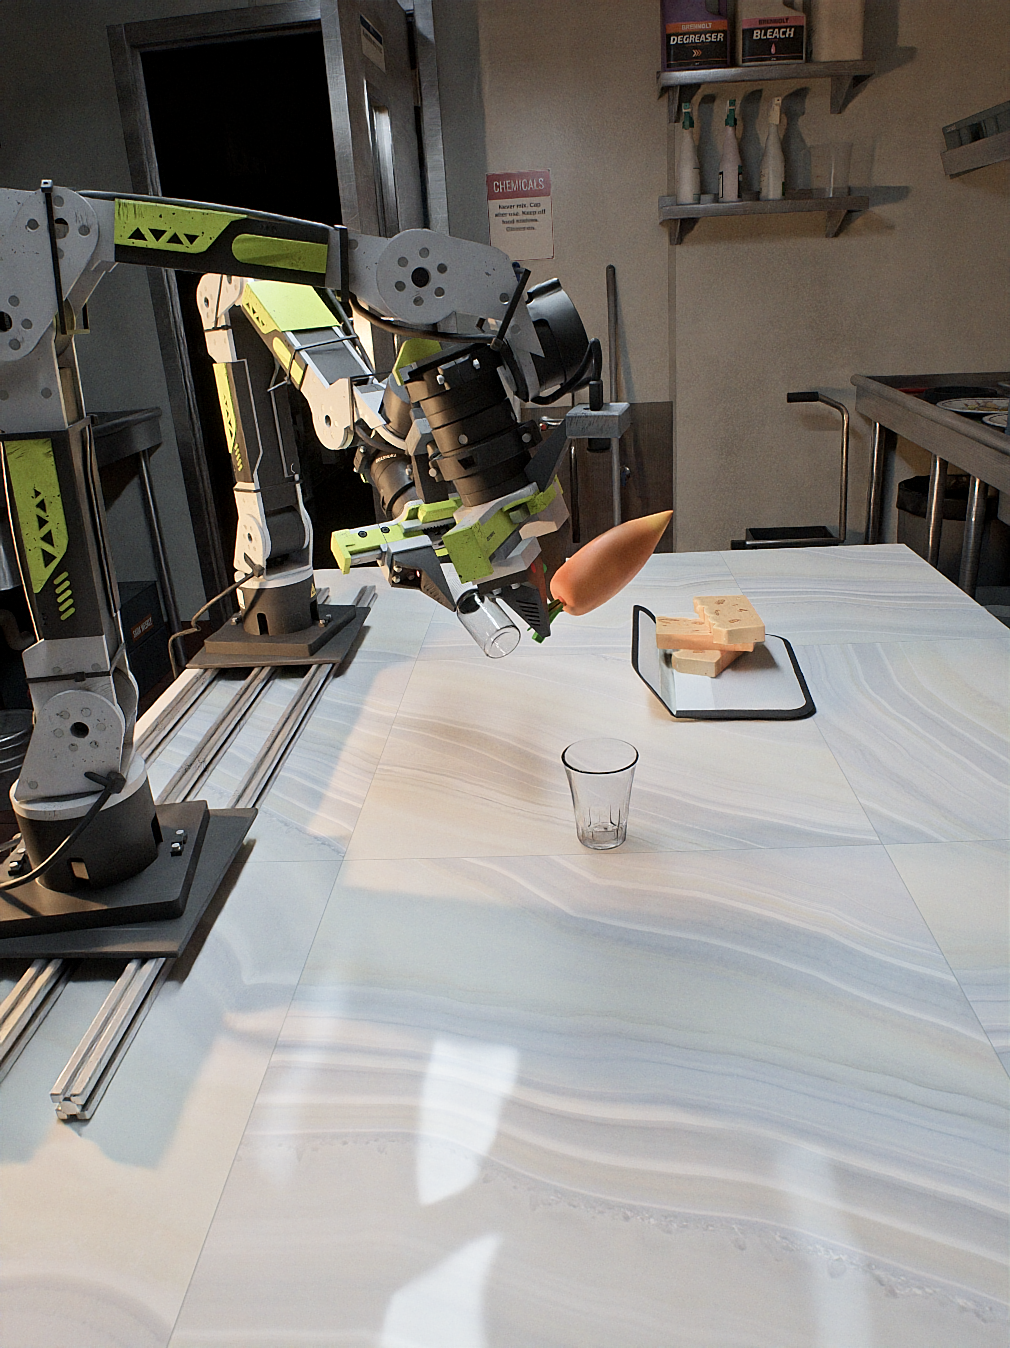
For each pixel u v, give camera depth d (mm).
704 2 2467
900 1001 579
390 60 2459
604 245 2906
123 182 2939
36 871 637
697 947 640
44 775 645
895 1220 443
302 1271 439
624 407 614
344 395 879
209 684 1104
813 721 940
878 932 640
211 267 552
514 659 1140
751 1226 447
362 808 838
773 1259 430
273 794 871
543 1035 574
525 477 639
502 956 644
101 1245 455
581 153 2810
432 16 2685
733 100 2561
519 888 715
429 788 864
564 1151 495
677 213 2638
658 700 1008
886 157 2743
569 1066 549
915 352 2950
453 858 757
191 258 548
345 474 6351
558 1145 499
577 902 694
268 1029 591
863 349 2960
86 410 3237
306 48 5365
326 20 1962
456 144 2827
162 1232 461
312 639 1126
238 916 702
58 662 624
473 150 2830
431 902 705
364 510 5745
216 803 861
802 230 2842
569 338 610
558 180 2844
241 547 1134
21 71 2831
